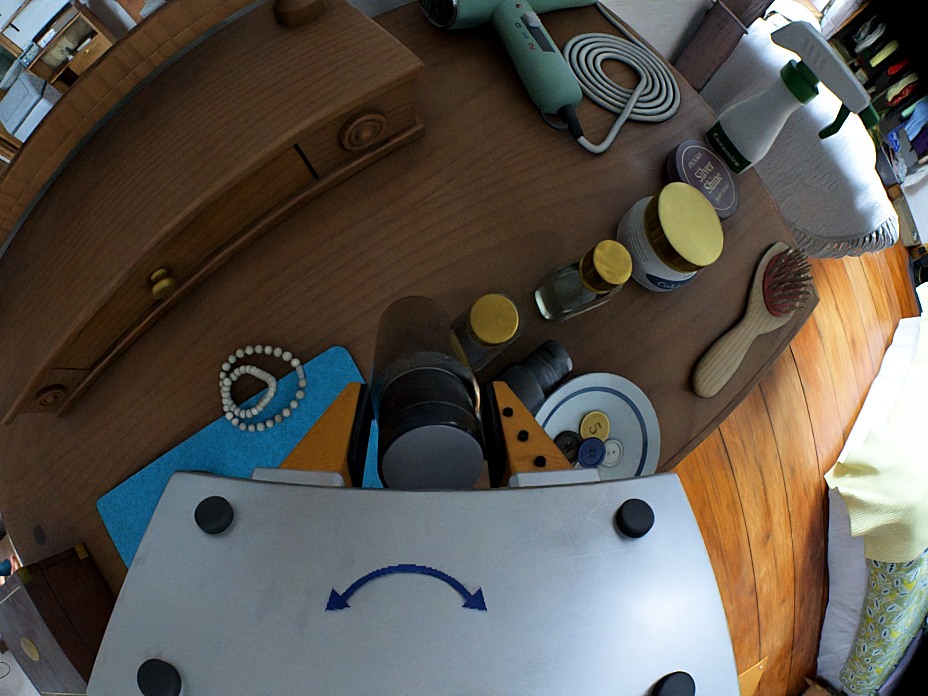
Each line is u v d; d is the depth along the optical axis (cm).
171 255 23.8
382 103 21.4
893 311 70.5
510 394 10.3
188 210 20.1
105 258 20.9
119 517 29.1
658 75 23.1
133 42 13.3
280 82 19.5
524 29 21.3
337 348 26.5
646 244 20.6
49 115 13.7
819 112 31.0
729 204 20.1
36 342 22.0
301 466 8.6
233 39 20.5
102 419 30.2
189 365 28.7
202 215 22.3
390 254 26.6
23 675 117.2
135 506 28.8
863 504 50.2
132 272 21.3
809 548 82.6
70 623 22.2
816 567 79.5
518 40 21.8
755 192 21.7
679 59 54.8
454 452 8.7
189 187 20.0
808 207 51.3
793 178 51.7
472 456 8.8
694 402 22.7
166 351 29.2
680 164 20.9
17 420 33.1
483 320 16.8
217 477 5.7
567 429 24.0
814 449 87.2
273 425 26.5
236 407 27.1
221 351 28.3
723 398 22.2
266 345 27.7
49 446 31.7
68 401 29.6
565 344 24.6
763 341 21.6
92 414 30.5
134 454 29.4
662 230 18.1
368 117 21.4
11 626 21.0
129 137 21.4
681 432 22.8
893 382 59.1
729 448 97.4
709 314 22.7
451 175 26.2
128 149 21.3
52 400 26.4
